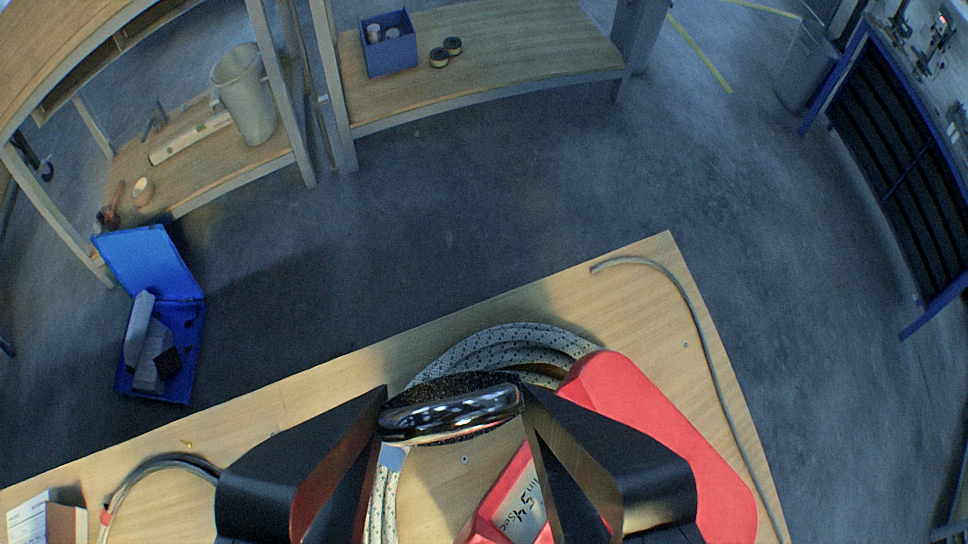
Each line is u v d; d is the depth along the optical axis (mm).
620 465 77
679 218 1485
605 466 77
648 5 1309
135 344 1008
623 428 95
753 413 1181
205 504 328
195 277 1246
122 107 1661
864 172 1521
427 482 363
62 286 1169
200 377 1108
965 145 1308
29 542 234
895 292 1498
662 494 69
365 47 1278
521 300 444
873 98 1315
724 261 1423
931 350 1363
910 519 963
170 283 1127
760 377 1236
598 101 1720
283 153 1244
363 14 1923
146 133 1197
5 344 894
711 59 2049
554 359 394
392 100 1345
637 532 68
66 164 1485
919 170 1223
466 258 1341
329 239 1339
